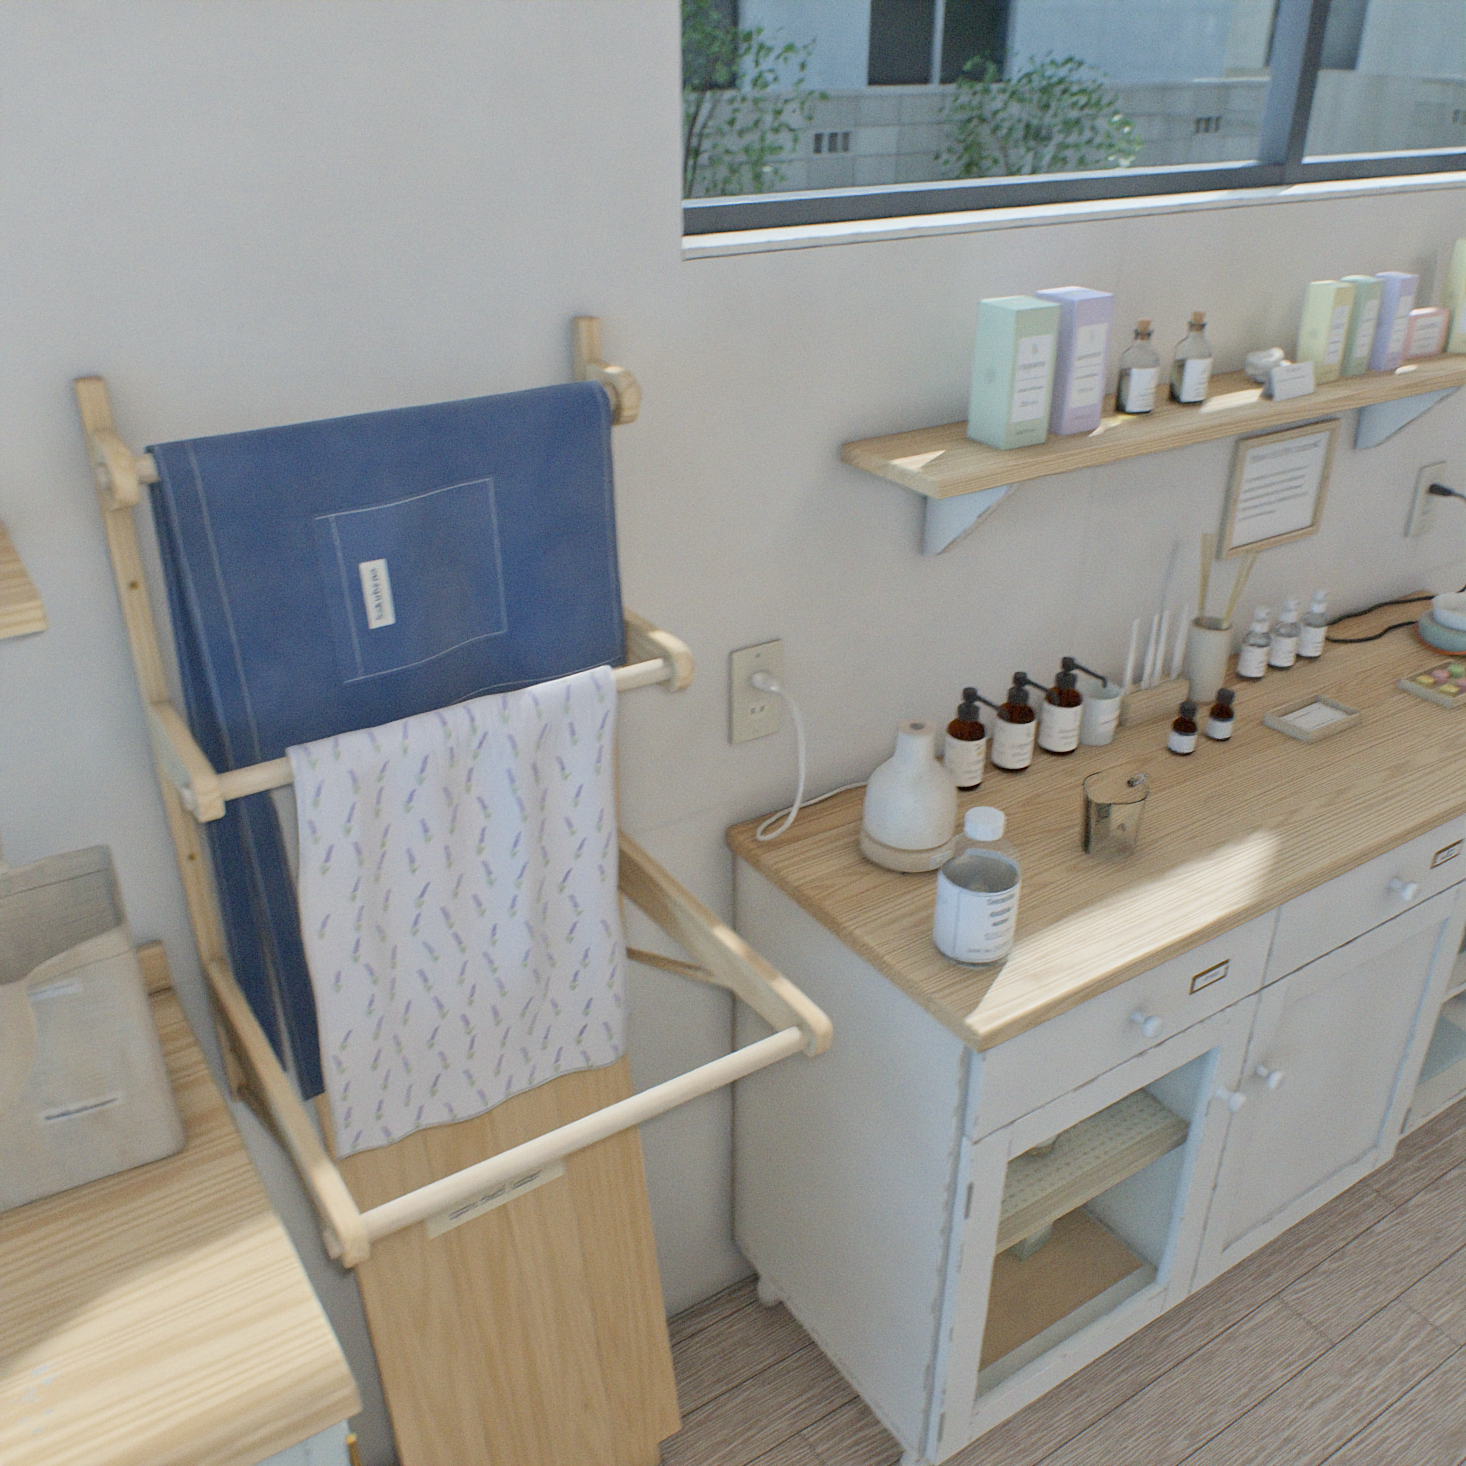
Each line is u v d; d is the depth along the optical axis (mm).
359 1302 1634
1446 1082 2257
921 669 1737
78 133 1005
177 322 1095
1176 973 1508
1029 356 1456
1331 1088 1896
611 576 1303
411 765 1162
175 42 1016
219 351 1121
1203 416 1623
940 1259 1512
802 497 1520
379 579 1168
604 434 1236
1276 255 1799
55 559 1115
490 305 1234
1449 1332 1969
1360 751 1825
